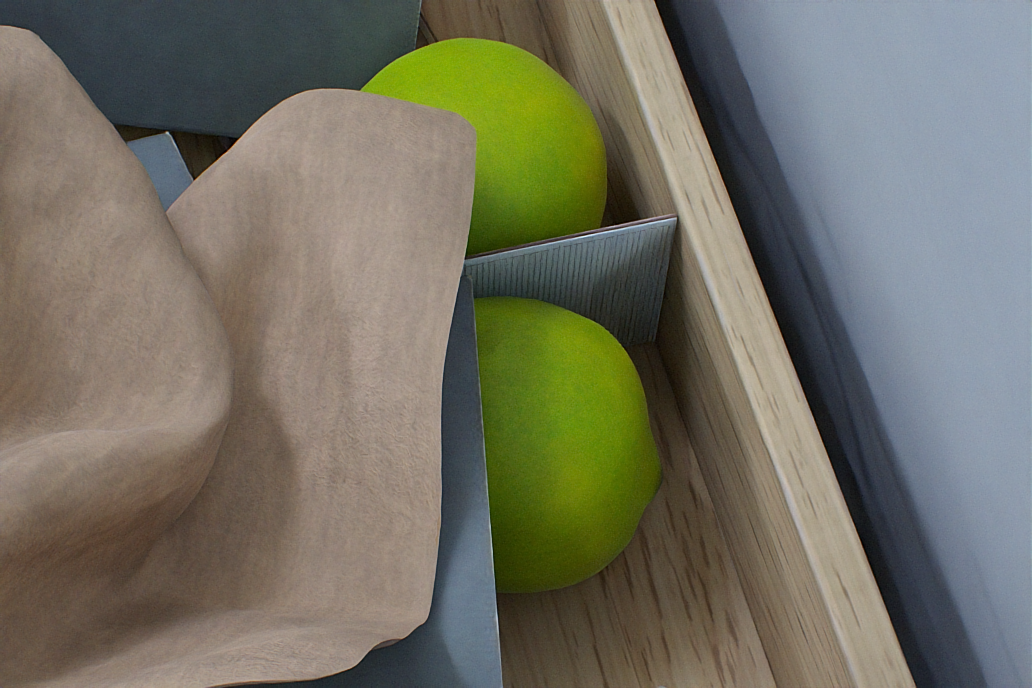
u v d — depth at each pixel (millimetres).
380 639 387
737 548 535
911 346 474
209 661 364
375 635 390
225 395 430
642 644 532
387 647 438
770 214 559
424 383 448
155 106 575
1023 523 433
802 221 533
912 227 456
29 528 385
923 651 518
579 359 496
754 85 546
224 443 454
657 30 533
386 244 464
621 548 510
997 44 389
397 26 571
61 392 426
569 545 497
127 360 428
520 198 521
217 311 440
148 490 411
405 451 447
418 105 501
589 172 533
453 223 468
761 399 487
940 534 485
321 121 482
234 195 468
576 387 492
